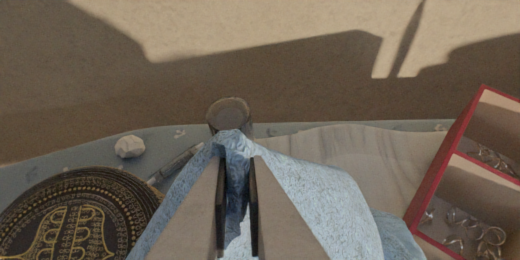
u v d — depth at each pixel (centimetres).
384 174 39.9
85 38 47.0
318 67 51.6
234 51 49.0
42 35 46.5
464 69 52.0
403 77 53.4
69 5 42.7
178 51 49.0
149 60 50.4
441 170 30.2
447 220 35.3
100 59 50.2
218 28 45.6
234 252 13.3
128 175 33.0
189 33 46.3
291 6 42.8
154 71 52.3
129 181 32.5
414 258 24.3
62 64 51.0
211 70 52.1
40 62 50.7
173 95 56.9
